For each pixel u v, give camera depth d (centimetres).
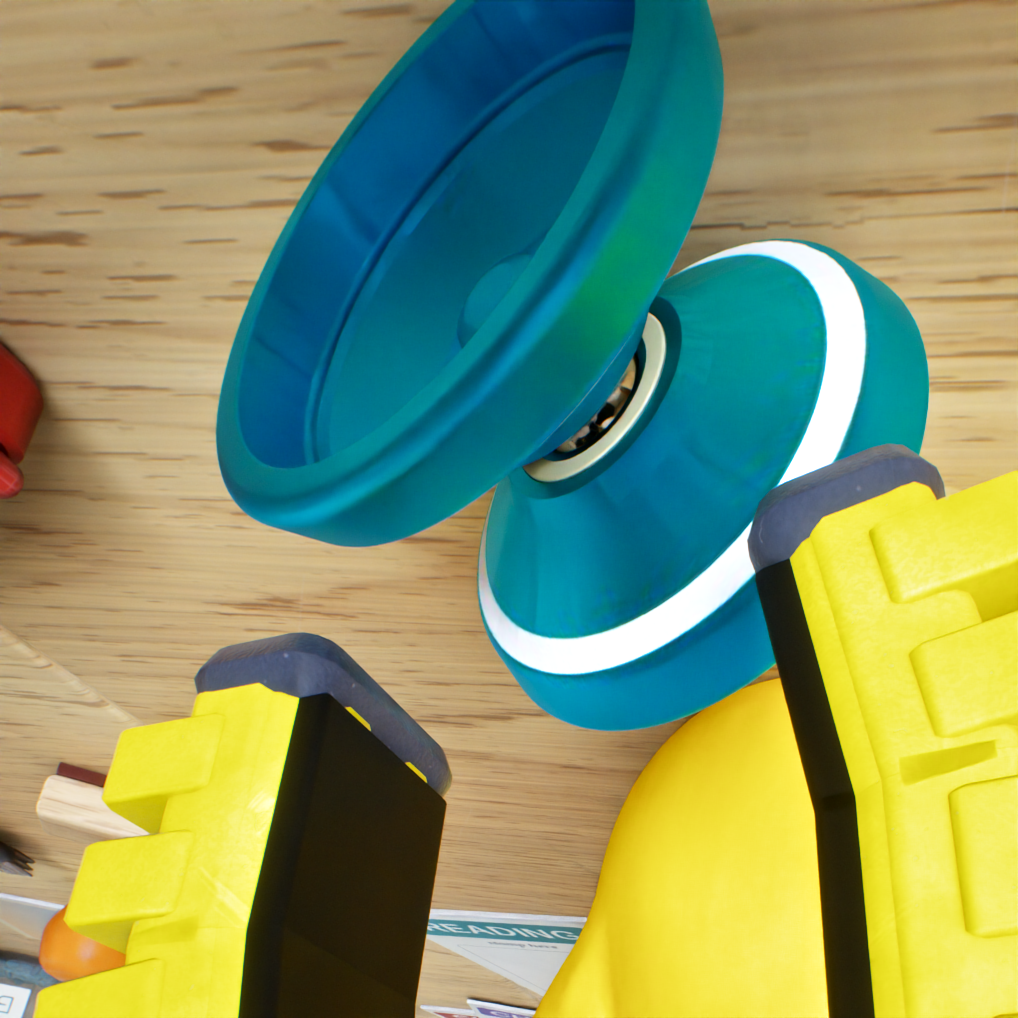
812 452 9.6
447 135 10.6
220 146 11.9
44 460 18.3
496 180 10.5
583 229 7.1
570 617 10.7
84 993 7.8
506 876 38.0
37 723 31.1
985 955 5.7
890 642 6.7
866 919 6.2
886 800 6.3
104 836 34.7
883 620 6.8
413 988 9.3
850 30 9.7
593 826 31.3
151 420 16.8
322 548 19.4
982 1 9.3
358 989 8.5
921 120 10.4
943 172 10.8
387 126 10.4
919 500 7.1
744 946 17.8
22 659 26.7
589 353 7.6
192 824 8.2
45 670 27.2
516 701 24.1
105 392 16.3
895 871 6.1
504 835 33.6
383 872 9.0
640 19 7.5
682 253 12.2
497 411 7.6
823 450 9.6
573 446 10.4
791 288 10.3
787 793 18.2
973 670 6.4
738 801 18.6
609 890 20.6
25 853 47.6
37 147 12.4
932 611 6.7
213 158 12.1
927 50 9.8
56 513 19.9
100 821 34.1
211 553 20.3
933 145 10.6
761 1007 17.7
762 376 9.8
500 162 10.4
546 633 11.0
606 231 7.1
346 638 22.6
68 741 32.1
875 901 6.2
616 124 7.2
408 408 7.8
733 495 9.8
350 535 8.8
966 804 6.1
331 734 8.5
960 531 6.8
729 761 19.1
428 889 9.7
